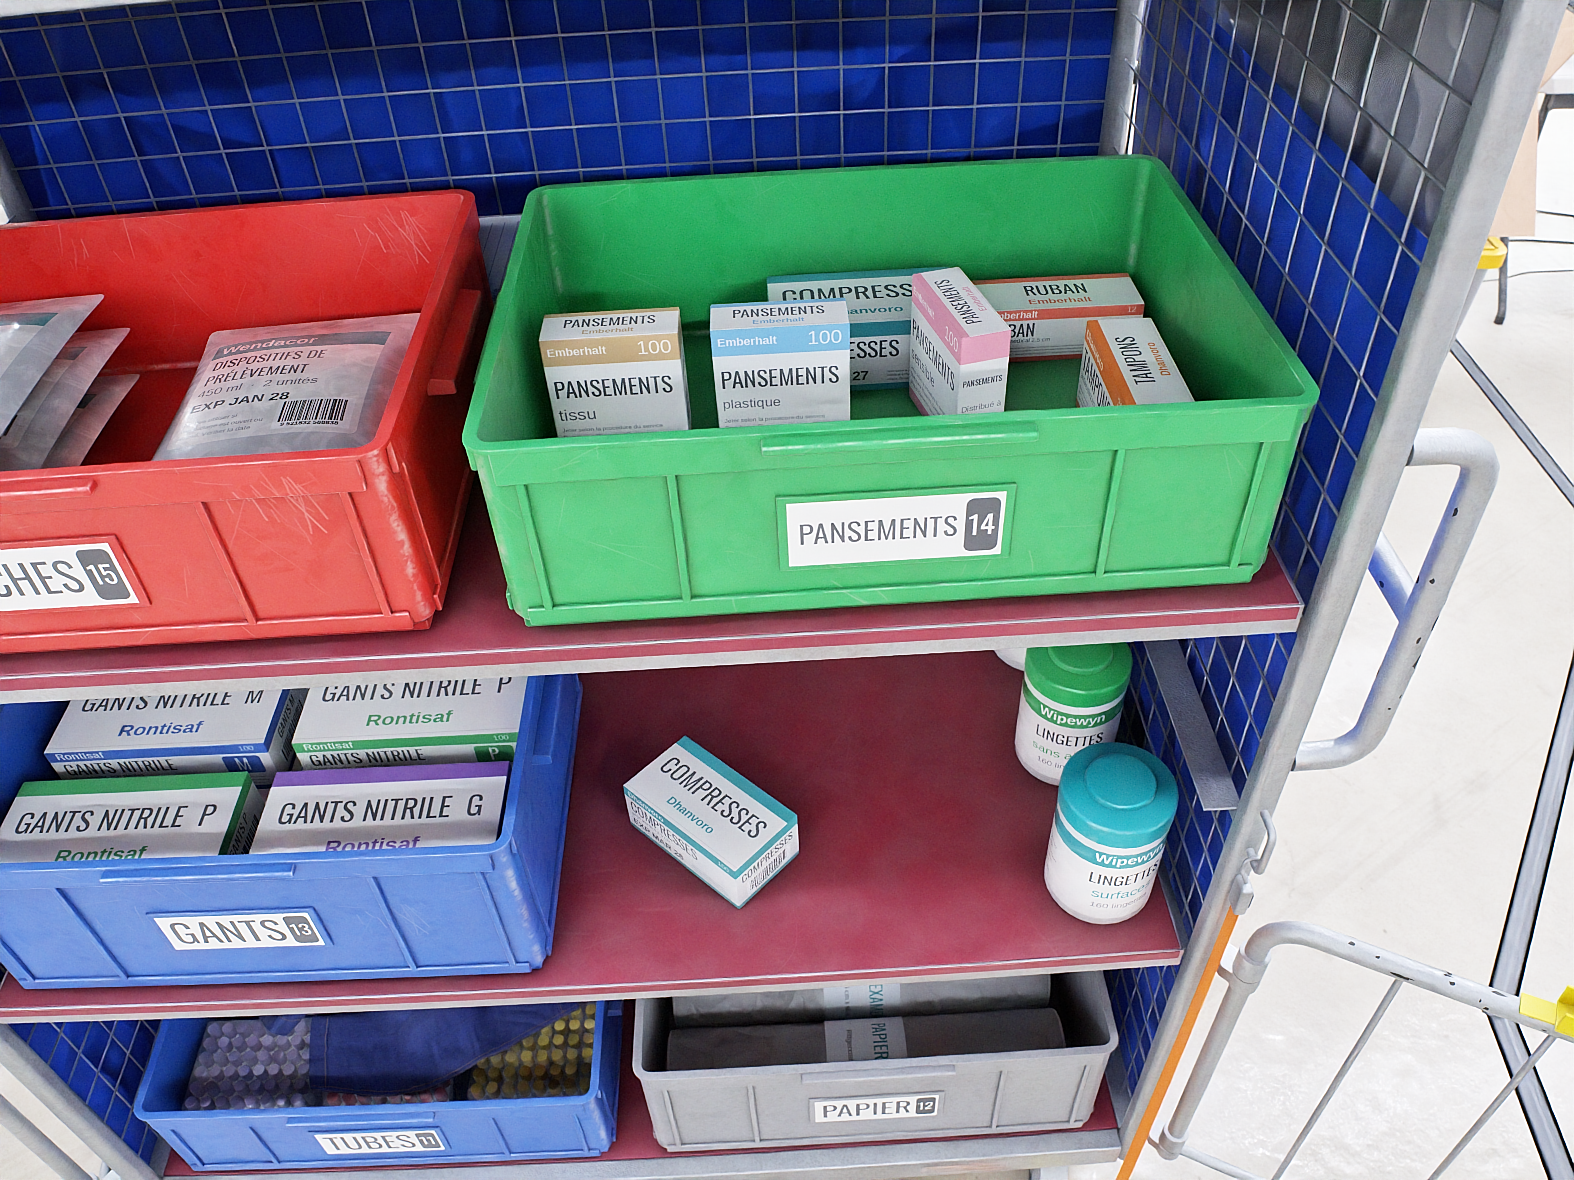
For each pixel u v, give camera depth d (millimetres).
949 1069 1377
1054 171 1079
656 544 838
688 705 1480
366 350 1017
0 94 1277
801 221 1100
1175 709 1167
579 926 1254
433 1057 1514
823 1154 1521
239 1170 1521
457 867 1074
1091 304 1081
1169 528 853
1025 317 1083
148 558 827
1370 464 788
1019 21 1283
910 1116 1475
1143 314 1125
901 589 873
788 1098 1433
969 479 814
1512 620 2518
